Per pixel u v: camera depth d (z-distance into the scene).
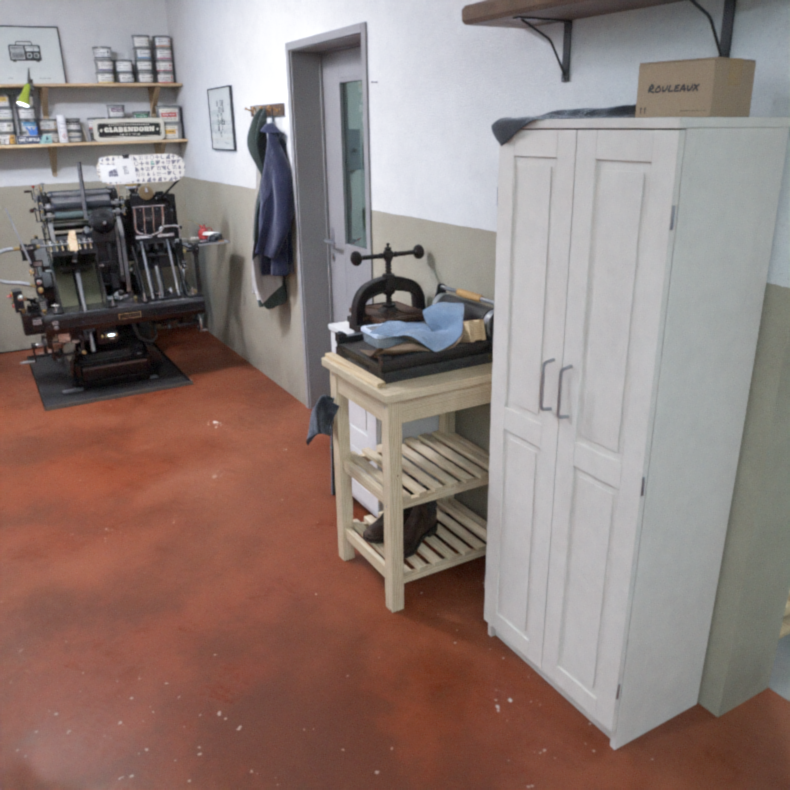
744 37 1.703
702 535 1.953
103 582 2.877
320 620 2.637
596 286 1.770
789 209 1.690
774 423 1.840
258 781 1.983
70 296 4.815
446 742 2.101
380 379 2.449
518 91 2.418
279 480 3.689
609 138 1.644
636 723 2.074
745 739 2.081
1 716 2.213
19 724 2.182
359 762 2.039
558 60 2.186
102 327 4.728
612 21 2.029
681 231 1.567
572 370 1.896
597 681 2.049
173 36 5.727
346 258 4.180
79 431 4.332
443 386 2.452
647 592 1.904
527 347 2.043
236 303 5.552
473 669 2.384
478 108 2.616
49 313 4.623
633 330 1.699
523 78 2.385
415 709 2.224
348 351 2.643
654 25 1.913
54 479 3.738
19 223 5.717
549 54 2.263
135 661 2.444
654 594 1.923
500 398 2.194
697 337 1.698
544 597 2.185
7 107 5.323
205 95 5.293
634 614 1.904
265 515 3.359
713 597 2.077
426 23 2.791
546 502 2.093
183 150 6.061
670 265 1.584
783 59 1.633
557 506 2.053
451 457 2.850
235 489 3.605
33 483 3.699
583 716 2.182
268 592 2.802
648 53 1.946
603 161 1.682
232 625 2.618
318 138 4.118
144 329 5.242
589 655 2.053
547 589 2.165
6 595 2.801
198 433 4.274
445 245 2.963
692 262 1.614
